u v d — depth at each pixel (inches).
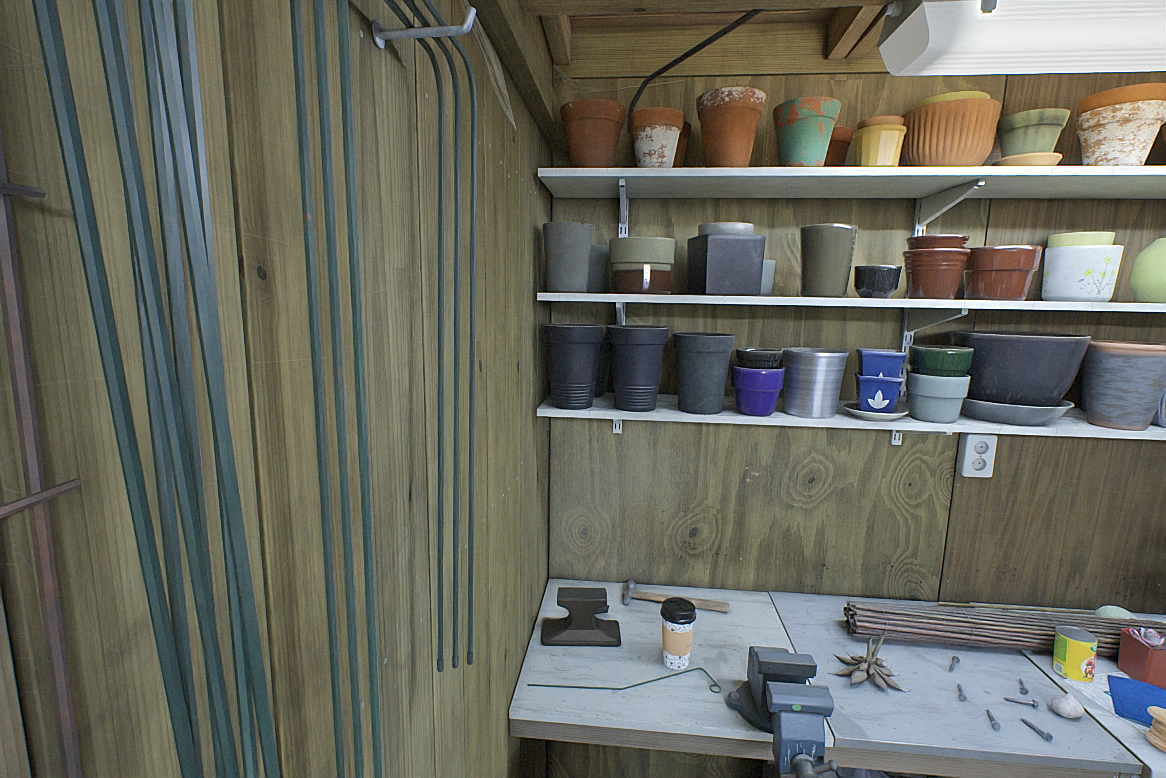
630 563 68.68
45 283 9.15
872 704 48.71
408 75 23.23
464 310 31.94
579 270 52.41
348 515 16.12
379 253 21.14
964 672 53.16
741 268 51.82
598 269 59.45
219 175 12.88
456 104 23.87
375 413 21.24
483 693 39.24
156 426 10.29
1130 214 57.29
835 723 46.43
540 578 64.02
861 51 55.32
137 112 10.73
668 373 64.50
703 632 59.06
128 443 9.32
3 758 8.77
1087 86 55.85
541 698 48.93
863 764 45.38
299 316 16.13
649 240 50.78
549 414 54.42
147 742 11.42
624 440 66.28
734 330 63.01
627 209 61.39
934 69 35.16
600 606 56.50
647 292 51.86
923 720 46.94
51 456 9.34
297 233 15.91
